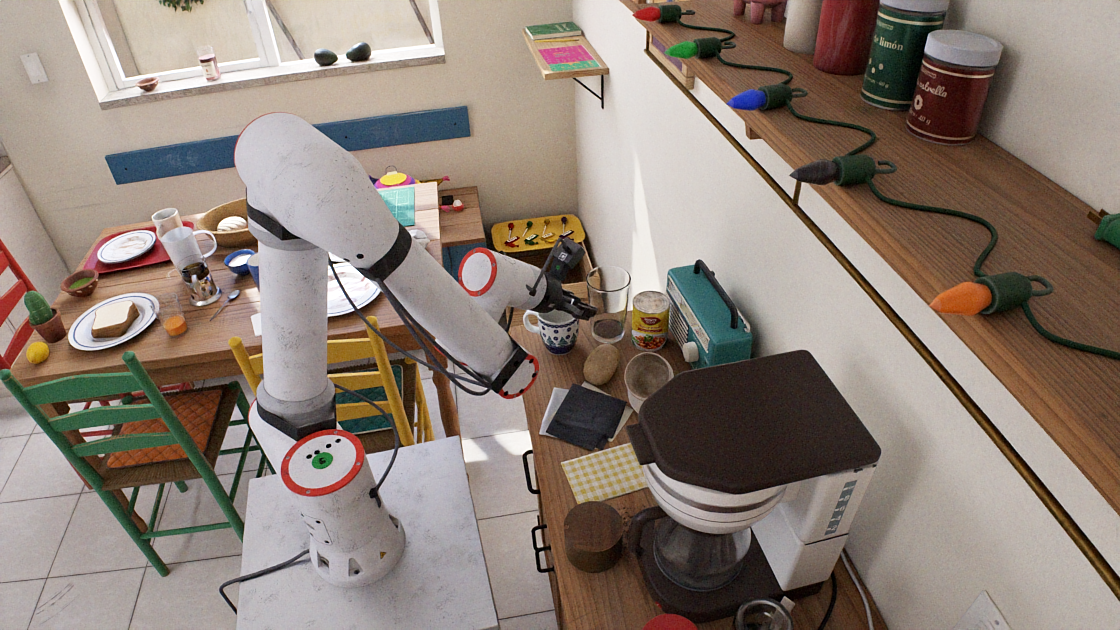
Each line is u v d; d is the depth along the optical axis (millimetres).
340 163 725
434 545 1026
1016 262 438
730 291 1340
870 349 863
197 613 1871
